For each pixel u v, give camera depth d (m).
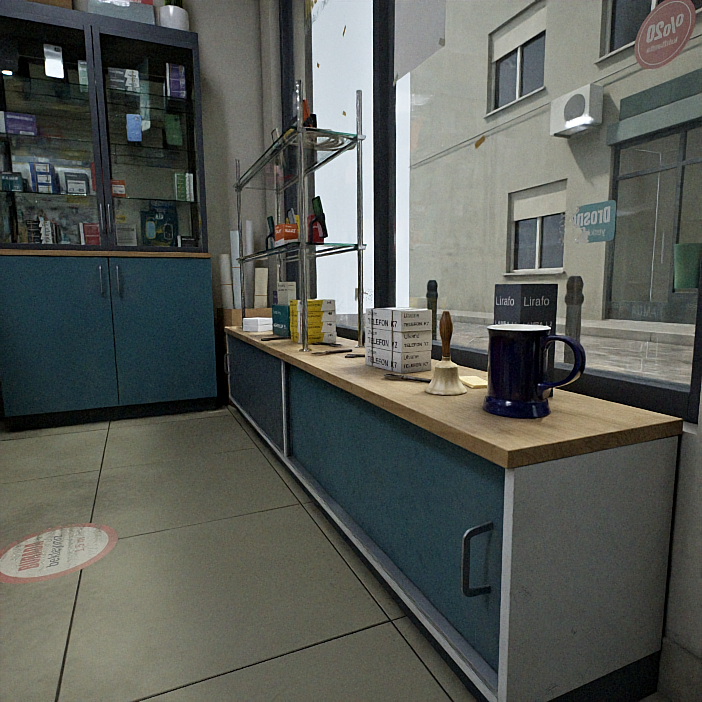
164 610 1.041
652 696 0.812
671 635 0.801
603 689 0.761
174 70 2.569
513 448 0.629
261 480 1.735
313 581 1.138
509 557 0.649
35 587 1.125
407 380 1.087
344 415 1.217
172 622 1.003
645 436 0.727
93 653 0.920
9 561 1.232
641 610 0.773
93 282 2.390
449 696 0.819
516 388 0.772
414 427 0.904
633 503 0.734
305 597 1.079
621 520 0.727
